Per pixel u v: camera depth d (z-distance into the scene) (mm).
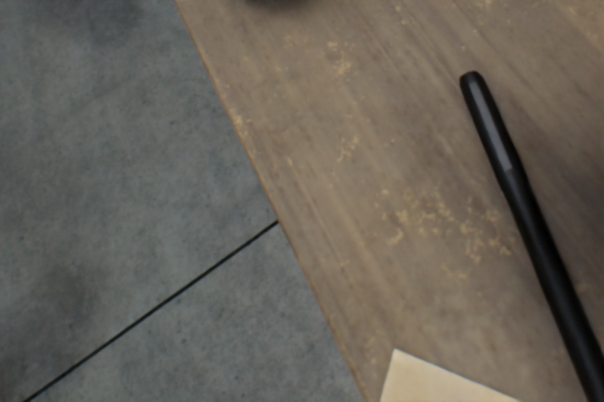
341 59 250
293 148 235
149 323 1042
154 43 1339
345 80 245
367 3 261
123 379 1006
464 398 183
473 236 205
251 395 952
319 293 207
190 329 1022
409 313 198
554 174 209
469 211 209
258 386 956
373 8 259
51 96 1331
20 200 1219
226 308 1026
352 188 222
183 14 281
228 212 1109
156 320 1042
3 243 1180
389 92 238
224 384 968
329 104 241
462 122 225
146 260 1099
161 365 1004
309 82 248
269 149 238
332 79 247
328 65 250
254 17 271
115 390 1001
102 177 1203
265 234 1073
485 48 238
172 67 1296
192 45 1313
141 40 1351
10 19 1474
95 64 1347
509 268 198
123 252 1116
